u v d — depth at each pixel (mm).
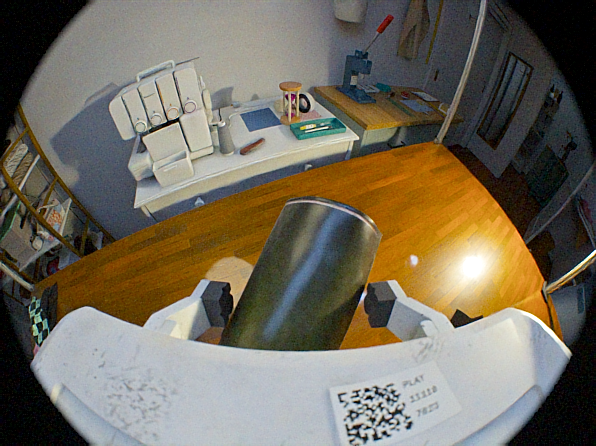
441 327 60
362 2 505
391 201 489
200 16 467
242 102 893
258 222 445
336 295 86
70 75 302
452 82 1263
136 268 368
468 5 536
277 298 86
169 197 578
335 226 94
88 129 547
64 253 646
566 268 745
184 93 439
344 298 87
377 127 753
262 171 679
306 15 620
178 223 438
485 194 533
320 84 971
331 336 83
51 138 411
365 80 1034
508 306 315
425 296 354
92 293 315
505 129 1575
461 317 286
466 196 518
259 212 460
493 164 1985
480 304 331
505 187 1909
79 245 695
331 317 83
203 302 84
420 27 669
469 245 419
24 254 371
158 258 386
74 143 533
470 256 402
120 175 830
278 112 793
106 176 778
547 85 628
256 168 657
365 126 738
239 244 414
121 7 238
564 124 950
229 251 405
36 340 153
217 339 308
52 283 295
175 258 389
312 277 87
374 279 378
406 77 1091
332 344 84
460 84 457
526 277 351
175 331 63
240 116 777
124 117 388
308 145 660
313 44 762
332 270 88
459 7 578
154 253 392
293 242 96
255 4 510
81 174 664
